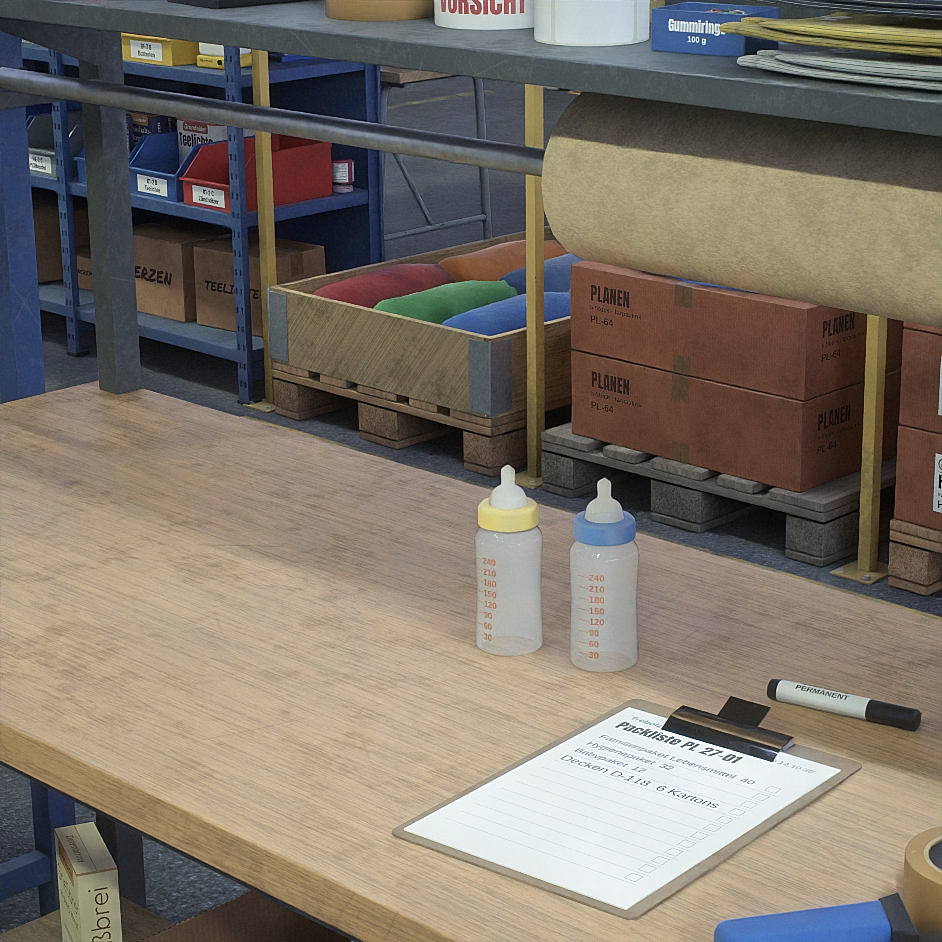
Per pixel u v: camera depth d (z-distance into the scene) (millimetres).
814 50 1971
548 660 2145
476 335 5497
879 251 1870
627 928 1665
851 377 5008
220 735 1995
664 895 1705
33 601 2309
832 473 5031
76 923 2882
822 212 1902
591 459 5334
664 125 2034
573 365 5347
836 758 1927
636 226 2049
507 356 5515
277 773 1920
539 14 2038
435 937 1670
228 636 2213
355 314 5787
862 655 2147
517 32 2114
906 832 1803
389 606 2283
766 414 4975
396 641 2195
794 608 2263
